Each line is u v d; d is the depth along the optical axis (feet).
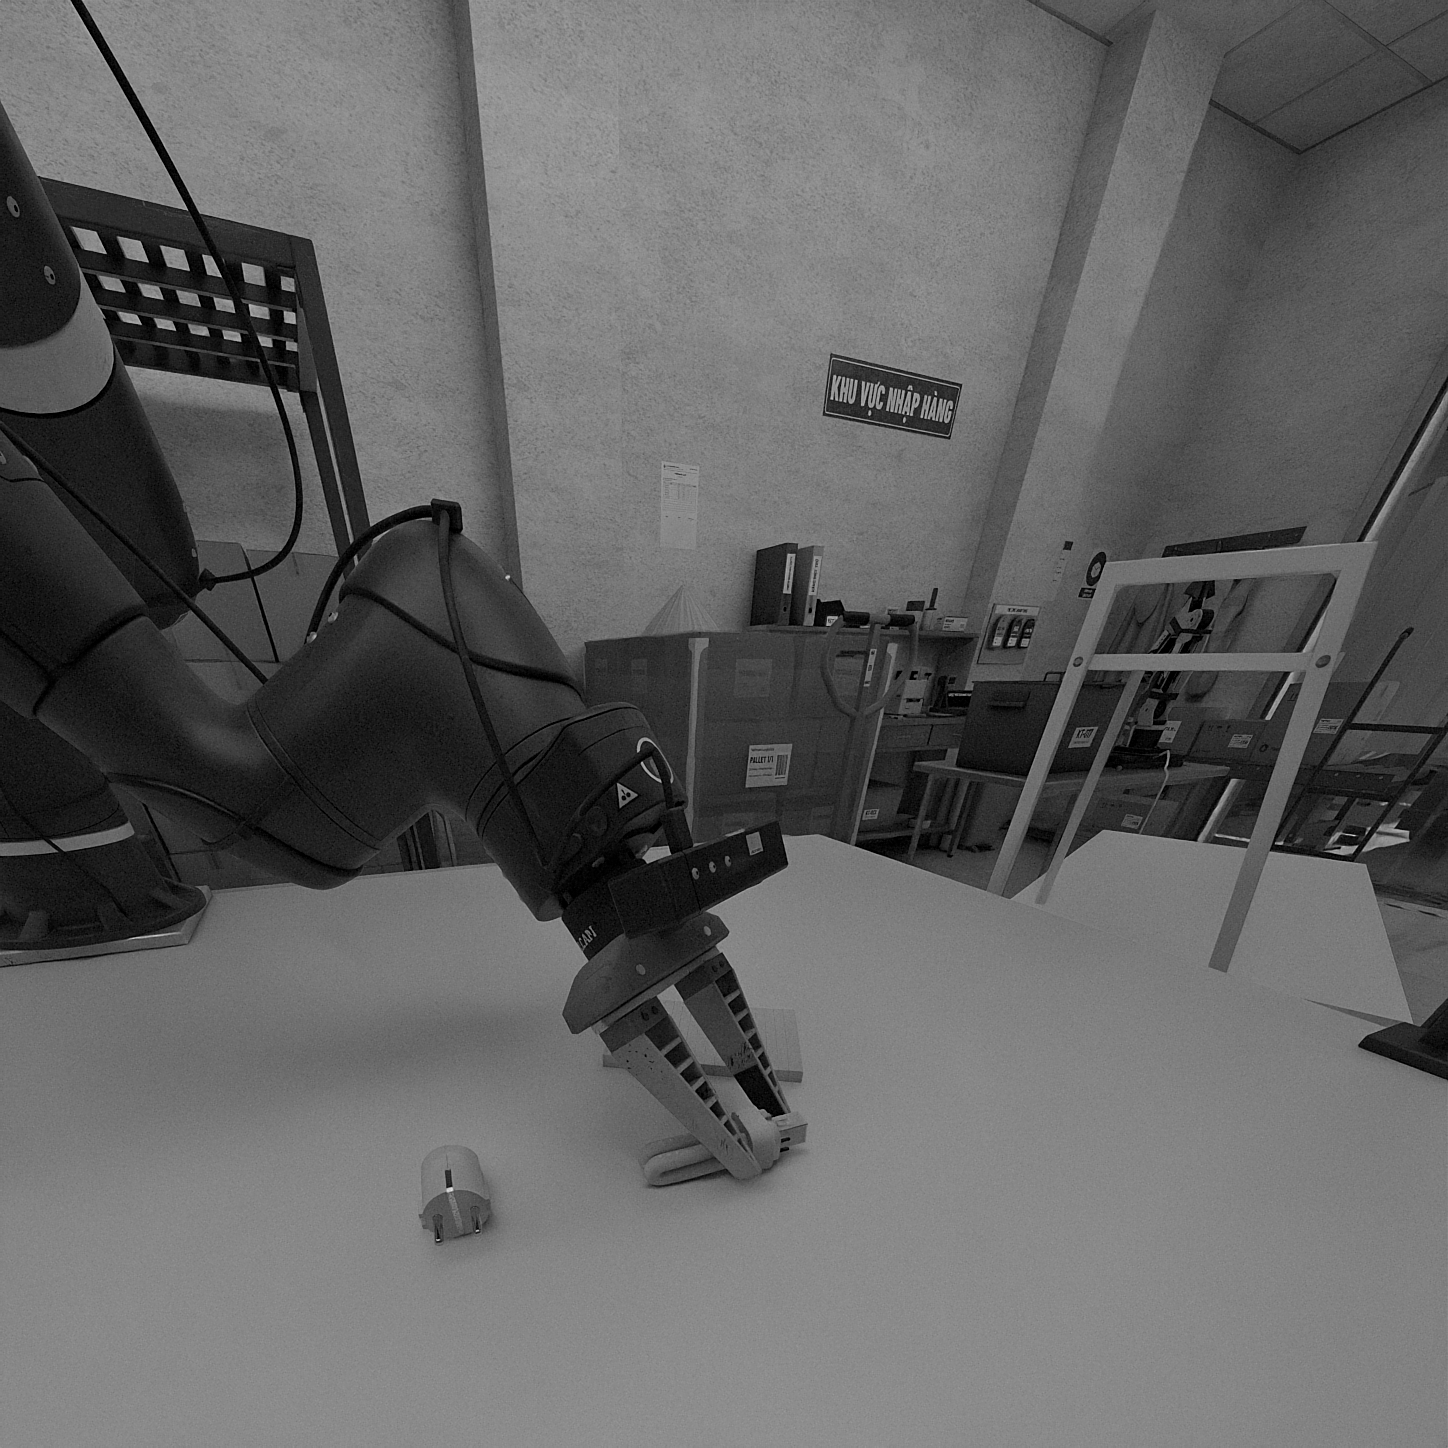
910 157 8.433
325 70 6.271
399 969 1.930
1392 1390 0.814
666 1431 0.764
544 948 2.083
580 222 7.127
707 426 9.178
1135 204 9.284
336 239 6.878
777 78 7.542
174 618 1.630
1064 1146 1.230
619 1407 0.788
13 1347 0.852
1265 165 10.275
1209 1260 0.993
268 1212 1.066
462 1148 1.058
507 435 7.917
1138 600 13.379
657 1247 1.007
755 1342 0.866
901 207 8.687
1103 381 10.553
